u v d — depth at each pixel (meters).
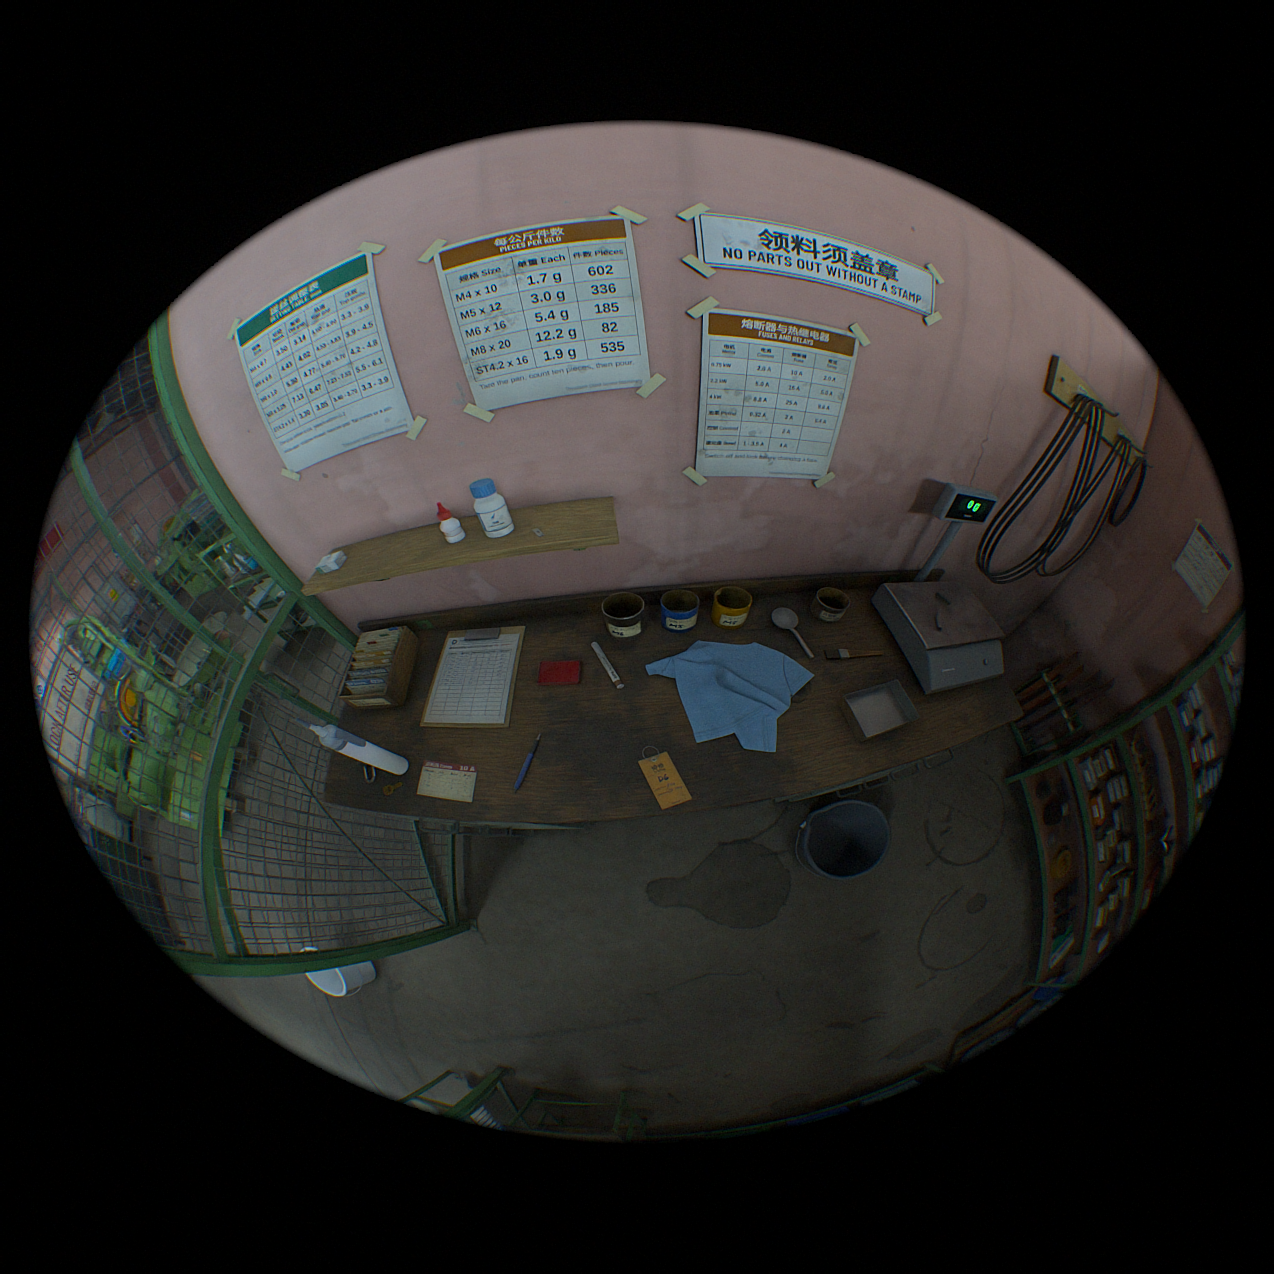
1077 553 0.710
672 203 0.128
